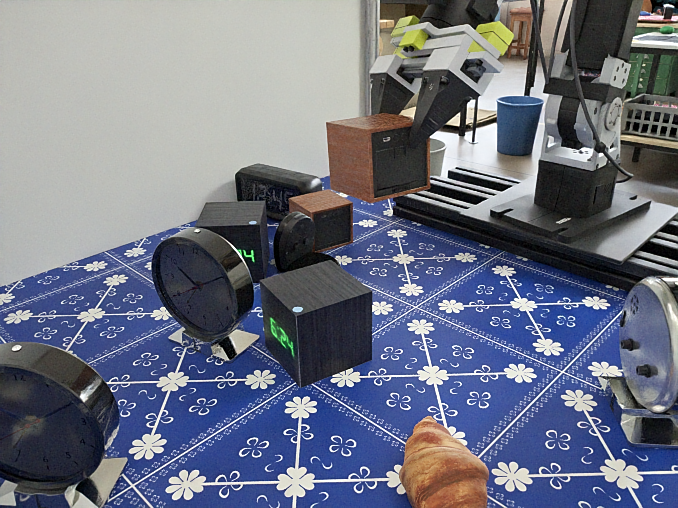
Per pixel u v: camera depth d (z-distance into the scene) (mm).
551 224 758
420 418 516
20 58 691
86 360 604
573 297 699
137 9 774
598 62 708
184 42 836
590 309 674
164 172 874
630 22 689
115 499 442
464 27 466
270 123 993
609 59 693
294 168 1065
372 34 1082
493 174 997
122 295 725
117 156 814
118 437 502
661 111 3002
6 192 723
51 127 739
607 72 696
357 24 1073
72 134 760
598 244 724
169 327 657
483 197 900
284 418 519
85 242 817
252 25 910
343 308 547
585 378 561
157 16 796
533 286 725
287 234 733
